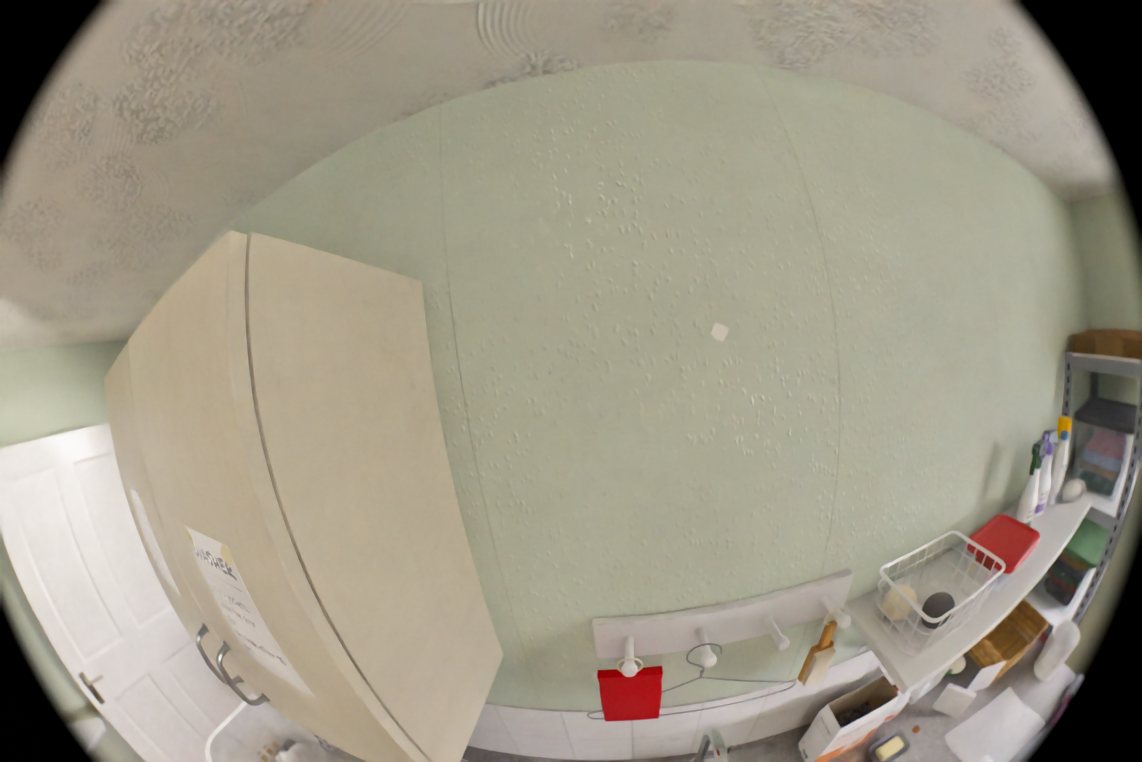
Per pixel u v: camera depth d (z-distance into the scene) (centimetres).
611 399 43.0
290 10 13.1
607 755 51.4
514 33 29.2
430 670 30.0
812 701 42.4
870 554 38.9
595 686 48.9
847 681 40.6
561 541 46.1
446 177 42.9
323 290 25.9
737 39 28.4
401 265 45.2
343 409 27.8
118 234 25.1
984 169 23.6
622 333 41.9
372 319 33.4
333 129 38.9
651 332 41.4
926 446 35.6
